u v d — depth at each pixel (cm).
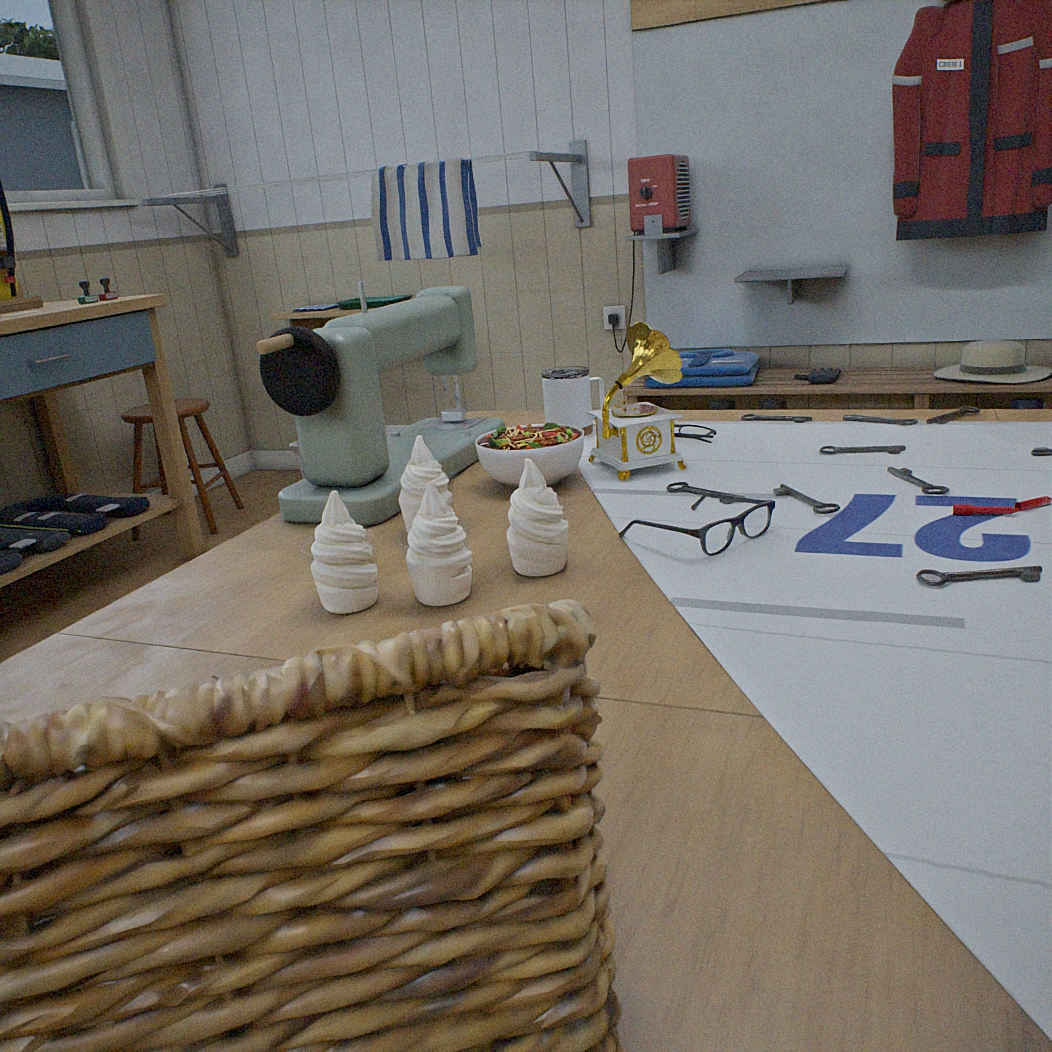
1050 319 290.2
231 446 414.6
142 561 318.3
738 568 105.6
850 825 62.0
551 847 39.3
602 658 87.9
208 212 392.5
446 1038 39.9
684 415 181.1
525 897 39.5
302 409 127.6
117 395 352.9
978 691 76.2
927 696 76.1
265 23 354.6
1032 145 266.9
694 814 64.6
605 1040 44.0
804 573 102.6
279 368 127.2
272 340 120.5
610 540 118.2
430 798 36.1
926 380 286.3
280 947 36.1
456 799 36.3
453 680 35.2
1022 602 91.0
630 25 307.4
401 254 320.7
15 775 30.5
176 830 33.2
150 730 31.5
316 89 356.0
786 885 57.2
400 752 35.8
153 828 33.0
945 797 63.7
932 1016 47.2
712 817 64.1
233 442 415.7
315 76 354.4
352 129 356.1
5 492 310.1
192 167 384.0
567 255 341.6
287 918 36.4
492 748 36.5
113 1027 34.8
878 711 74.7
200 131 380.9
